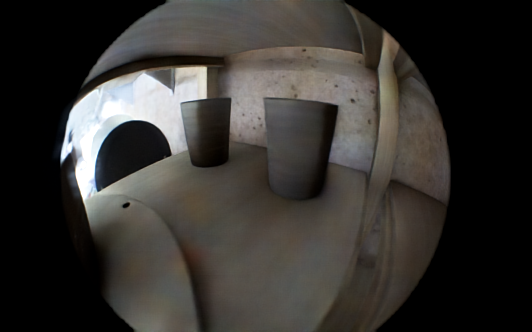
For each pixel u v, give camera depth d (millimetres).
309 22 104
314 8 66
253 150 310
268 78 296
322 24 100
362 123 231
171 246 105
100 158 298
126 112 876
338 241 120
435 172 144
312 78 251
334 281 87
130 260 84
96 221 108
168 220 143
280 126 146
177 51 192
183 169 243
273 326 63
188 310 63
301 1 57
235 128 384
